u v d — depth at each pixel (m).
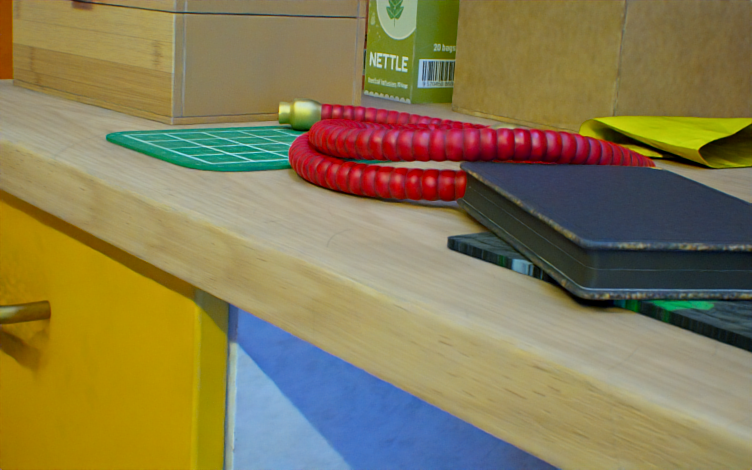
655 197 0.452
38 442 0.694
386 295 0.385
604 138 0.768
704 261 0.377
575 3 0.801
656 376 0.315
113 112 0.790
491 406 0.346
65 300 0.642
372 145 0.526
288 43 0.792
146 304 0.562
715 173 0.682
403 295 0.381
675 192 0.466
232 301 0.465
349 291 0.399
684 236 0.382
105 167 0.580
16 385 0.716
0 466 0.752
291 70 0.798
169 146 0.643
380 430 0.599
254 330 0.538
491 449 0.654
